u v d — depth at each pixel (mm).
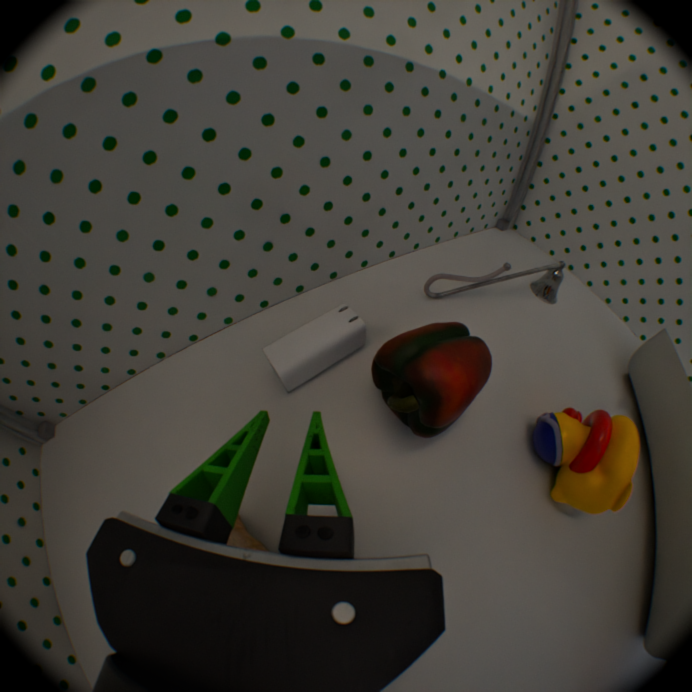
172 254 166
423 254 324
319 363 203
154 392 209
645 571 75
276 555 57
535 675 54
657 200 136
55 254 98
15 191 50
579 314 263
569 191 254
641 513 112
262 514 153
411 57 121
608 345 232
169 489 158
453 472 169
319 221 222
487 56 129
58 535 106
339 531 62
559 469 145
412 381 142
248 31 70
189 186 137
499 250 340
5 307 82
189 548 50
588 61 97
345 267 288
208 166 134
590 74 110
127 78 57
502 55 128
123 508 141
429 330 165
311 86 121
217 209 162
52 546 96
